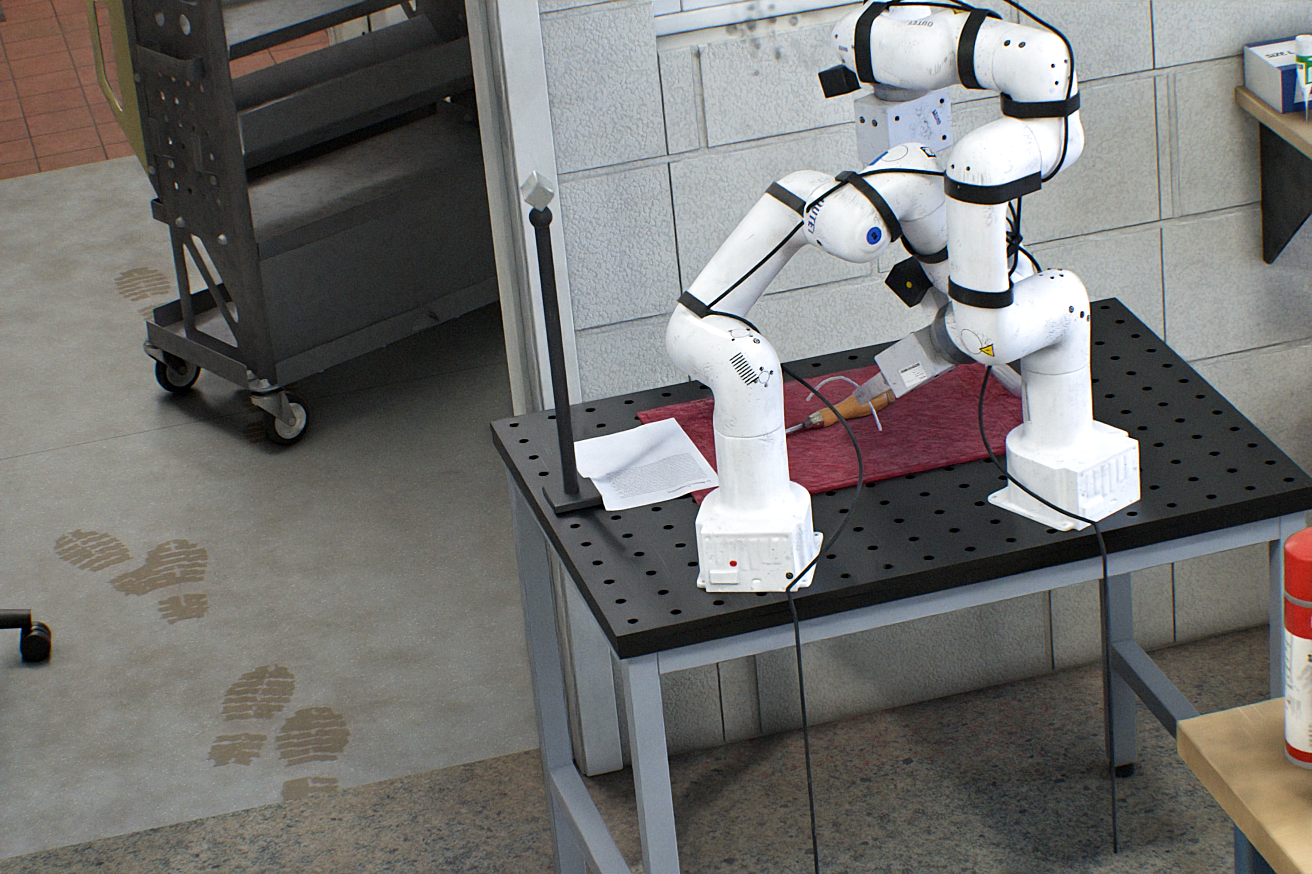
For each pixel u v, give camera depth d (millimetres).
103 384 6451
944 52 3877
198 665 5404
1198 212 4889
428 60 6067
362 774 5050
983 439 3999
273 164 6345
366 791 5005
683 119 4635
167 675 5383
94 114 7881
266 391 6056
